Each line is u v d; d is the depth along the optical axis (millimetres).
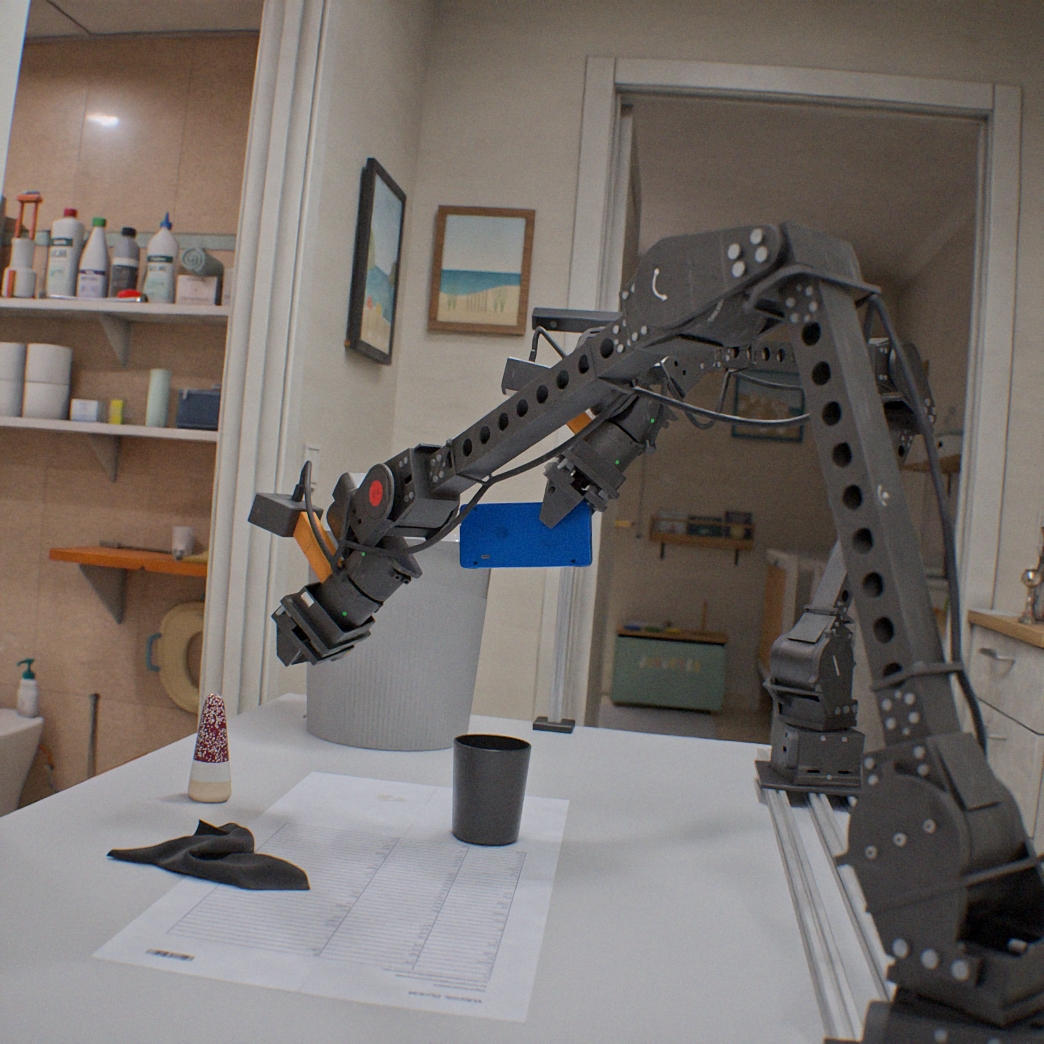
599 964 841
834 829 1202
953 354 4949
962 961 558
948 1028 551
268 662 2007
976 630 2603
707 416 873
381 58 2413
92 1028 654
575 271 2767
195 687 2878
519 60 2799
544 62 2791
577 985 799
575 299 2767
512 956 844
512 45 2801
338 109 2157
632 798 1360
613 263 2880
